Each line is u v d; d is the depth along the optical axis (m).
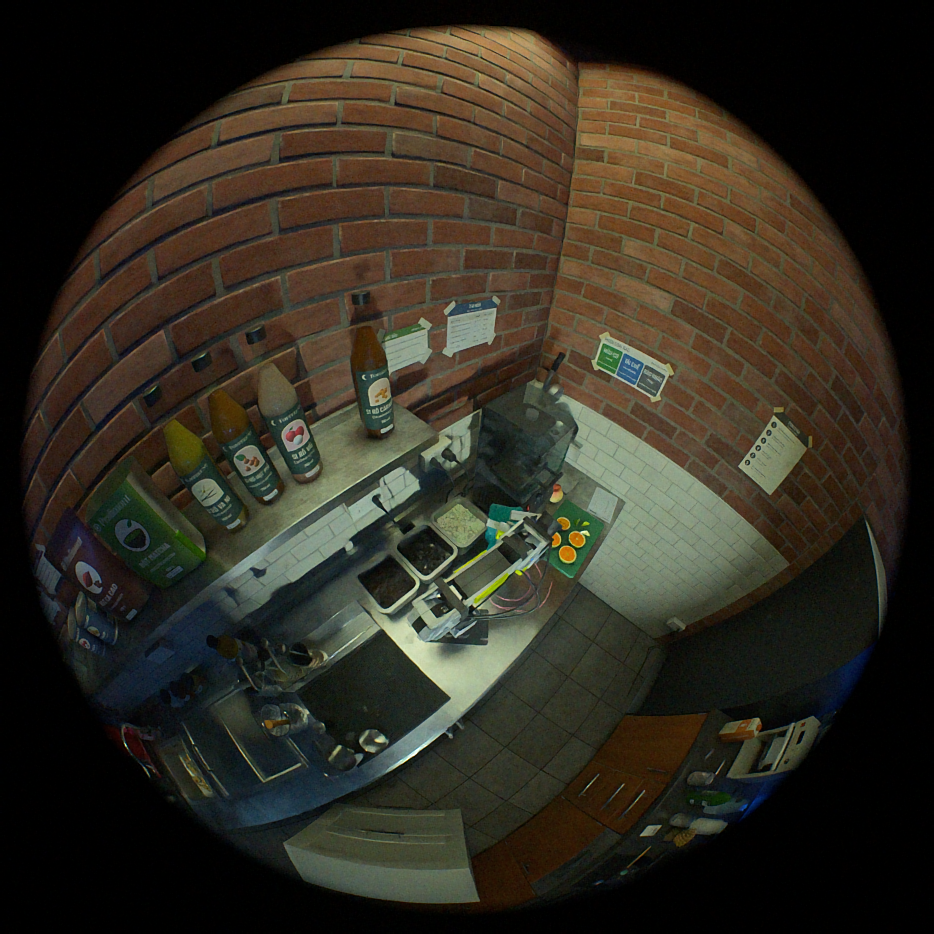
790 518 0.552
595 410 1.123
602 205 0.577
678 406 0.828
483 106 0.227
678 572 1.138
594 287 0.818
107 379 0.140
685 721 0.594
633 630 1.559
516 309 0.861
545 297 0.931
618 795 0.449
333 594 0.863
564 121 0.327
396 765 0.513
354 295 0.368
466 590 0.501
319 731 0.472
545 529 0.628
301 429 0.416
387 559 0.882
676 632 1.211
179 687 0.369
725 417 0.692
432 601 0.527
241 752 0.349
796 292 0.242
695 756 0.349
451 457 0.948
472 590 0.502
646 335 0.785
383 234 0.403
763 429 0.576
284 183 0.200
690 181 0.288
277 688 0.561
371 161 0.261
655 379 0.846
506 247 0.643
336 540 0.848
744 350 0.523
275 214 0.237
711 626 1.023
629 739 0.812
